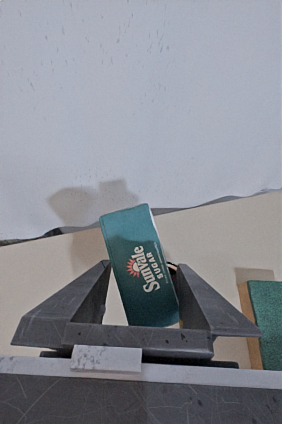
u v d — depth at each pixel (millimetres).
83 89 233
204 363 86
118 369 73
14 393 71
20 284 414
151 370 77
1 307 393
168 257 463
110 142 295
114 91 235
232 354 389
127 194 408
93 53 204
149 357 84
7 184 314
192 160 384
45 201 385
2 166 288
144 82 235
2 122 243
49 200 384
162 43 210
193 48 230
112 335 80
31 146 277
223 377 76
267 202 551
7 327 380
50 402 70
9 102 225
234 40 229
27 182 332
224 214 524
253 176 486
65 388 73
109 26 186
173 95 271
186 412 69
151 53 213
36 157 294
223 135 340
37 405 69
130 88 235
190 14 203
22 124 248
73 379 74
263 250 489
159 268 168
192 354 79
